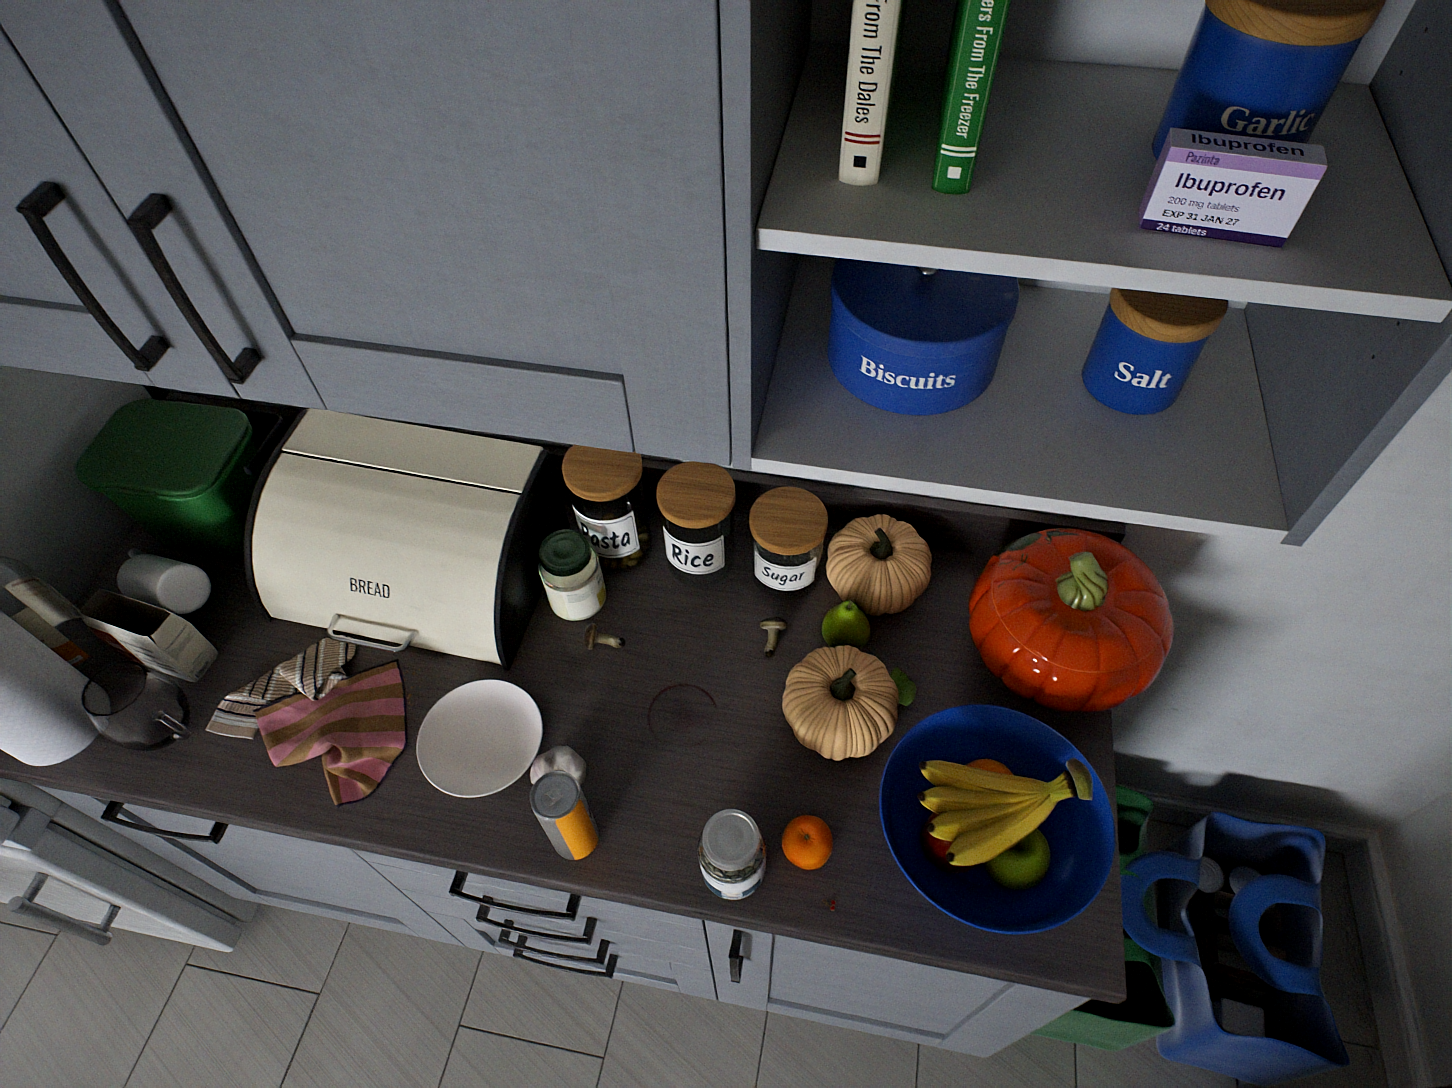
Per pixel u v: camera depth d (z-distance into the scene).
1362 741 1.633
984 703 1.232
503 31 0.560
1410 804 1.788
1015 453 0.824
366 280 0.753
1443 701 1.485
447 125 0.621
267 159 0.673
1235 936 1.678
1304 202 0.592
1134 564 1.175
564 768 1.140
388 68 0.595
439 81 0.595
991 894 1.074
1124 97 0.738
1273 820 1.933
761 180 0.643
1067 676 1.118
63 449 1.291
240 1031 1.820
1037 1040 1.790
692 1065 1.774
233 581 1.367
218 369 0.871
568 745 1.205
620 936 1.386
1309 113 0.611
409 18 0.565
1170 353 0.784
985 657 1.191
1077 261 0.616
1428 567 1.238
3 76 0.646
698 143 0.584
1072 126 0.714
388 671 1.272
